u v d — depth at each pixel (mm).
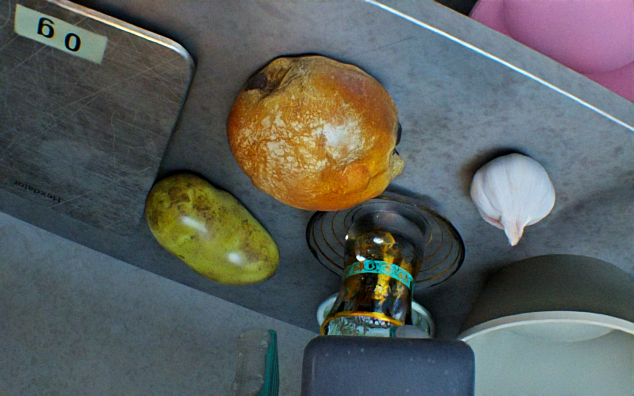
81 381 597
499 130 451
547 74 419
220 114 490
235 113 441
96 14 419
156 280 669
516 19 853
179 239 523
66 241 657
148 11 431
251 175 444
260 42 435
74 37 433
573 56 875
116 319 637
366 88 420
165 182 528
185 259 533
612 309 481
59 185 559
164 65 439
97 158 523
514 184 438
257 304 674
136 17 437
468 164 480
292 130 413
